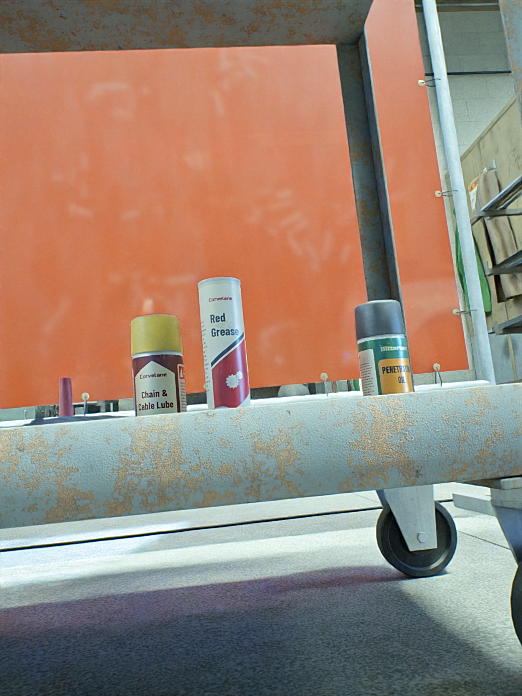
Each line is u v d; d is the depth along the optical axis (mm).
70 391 667
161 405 688
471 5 4844
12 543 1349
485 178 3744
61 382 665
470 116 4678
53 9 765
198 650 533
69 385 667
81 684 480
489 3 4850
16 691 478
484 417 375
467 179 4203
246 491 355
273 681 450
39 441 350
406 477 365
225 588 751
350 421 368
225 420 362
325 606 632
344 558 862
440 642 498
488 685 410
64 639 602
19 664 540
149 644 562
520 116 412
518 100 412
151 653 537
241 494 355
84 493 348
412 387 746
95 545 1205
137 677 483
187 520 1470
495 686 407
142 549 1103
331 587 708
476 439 373
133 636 591
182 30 825
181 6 780
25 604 764
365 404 371
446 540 727
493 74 4762
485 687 407
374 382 734
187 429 359
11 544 1334
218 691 441
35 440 350
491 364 1109
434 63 1217
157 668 499
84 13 777
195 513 1604
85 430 354
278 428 363
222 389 669
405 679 432
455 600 611
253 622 600
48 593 815
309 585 727
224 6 787
